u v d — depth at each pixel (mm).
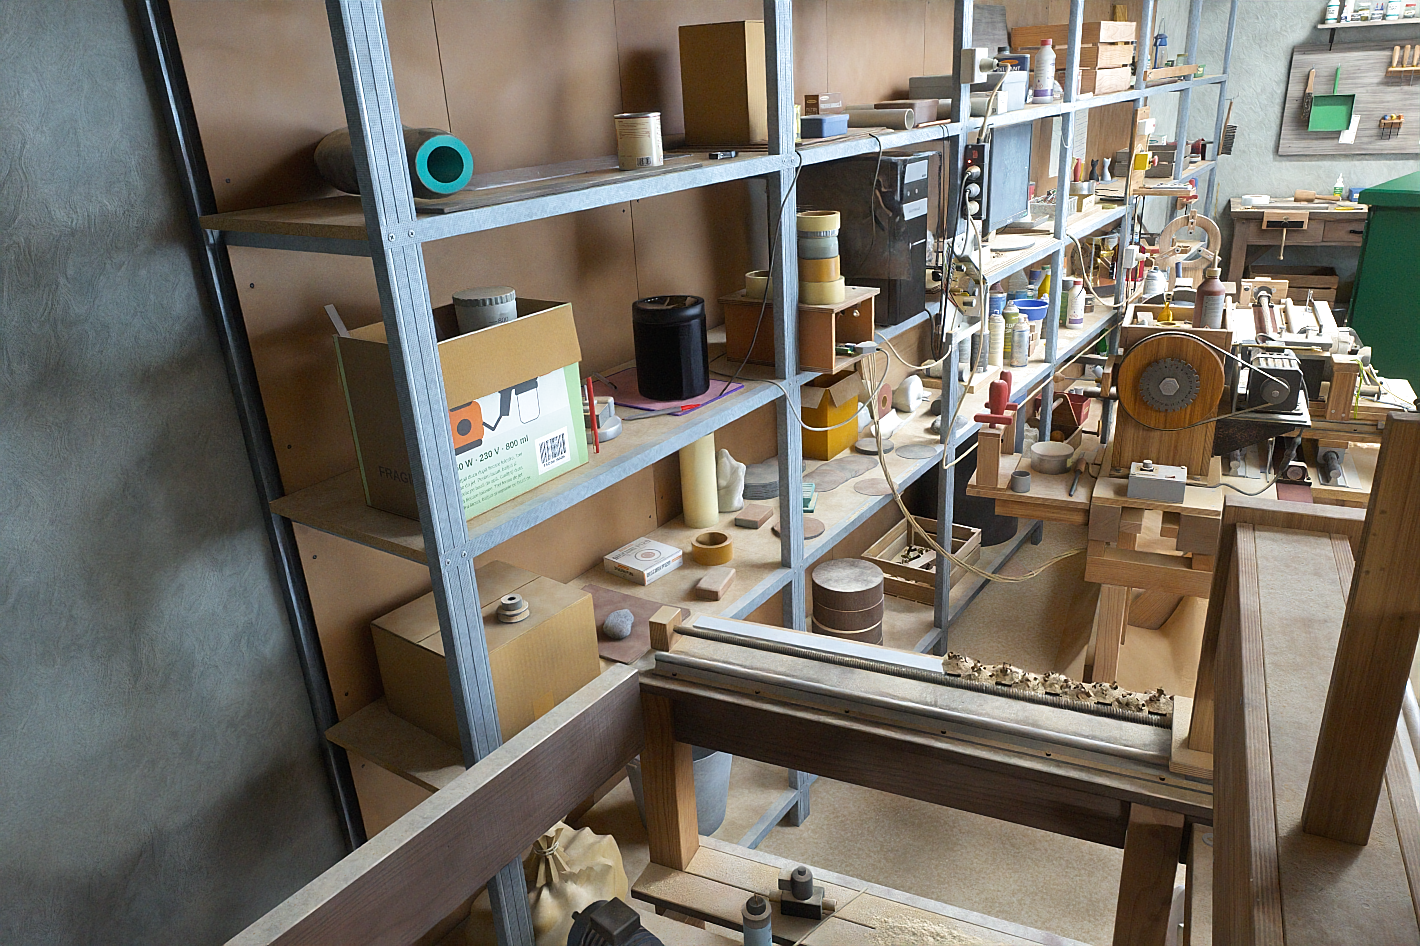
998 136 3224
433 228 1333
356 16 1188
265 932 1168
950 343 2775
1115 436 2469
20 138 1312
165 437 1537
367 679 1903
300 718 1830
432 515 1420
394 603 1925
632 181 1644
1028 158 3508
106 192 1409
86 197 1389
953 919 1701
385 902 1288
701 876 1823
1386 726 670
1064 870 2453
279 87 1557
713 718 1682
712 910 1746
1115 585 2439
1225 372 3078
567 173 1824
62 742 1491
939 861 2502
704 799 2379
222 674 1686
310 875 1911
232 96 1500
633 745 1674
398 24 1710
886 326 2561
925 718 1505
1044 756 1428
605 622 2098
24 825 1468
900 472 2864
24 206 1330
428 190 1433
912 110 2561
